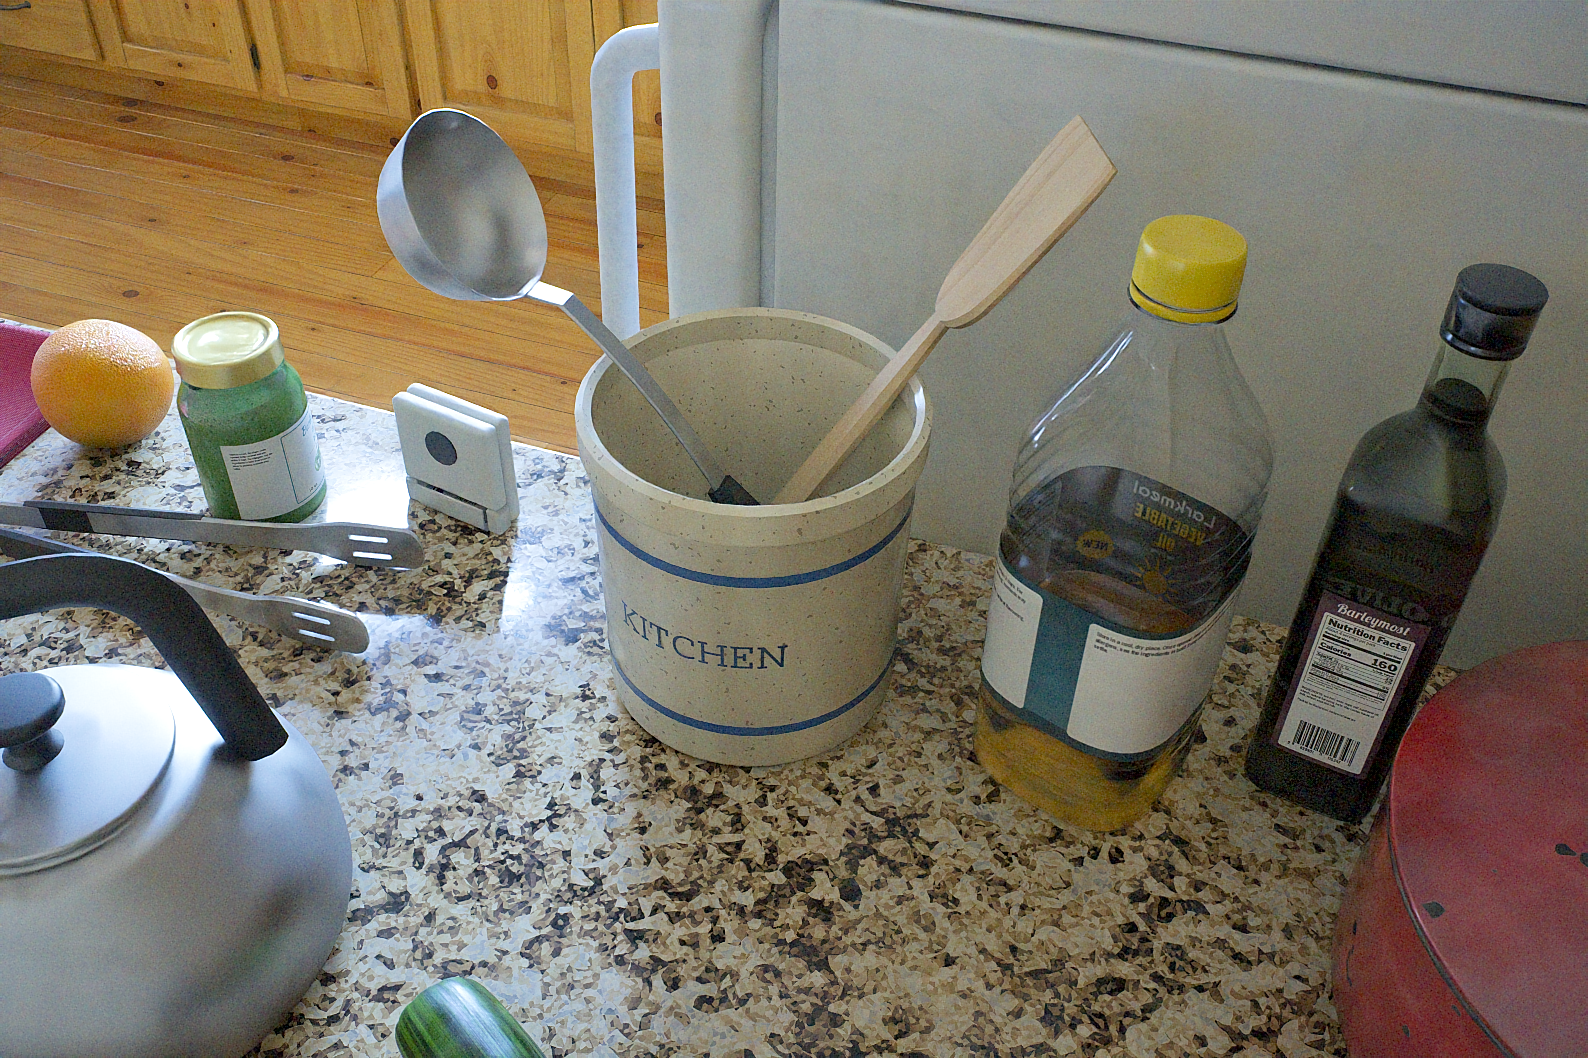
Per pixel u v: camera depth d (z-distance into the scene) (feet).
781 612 2.024
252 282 9.018
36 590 1.610
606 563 2.138
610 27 8.945
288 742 1.991
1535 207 2.161
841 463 2.211
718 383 2.317
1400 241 2.260
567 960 1.986
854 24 2.337
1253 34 2.142
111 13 10.170
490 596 2.540
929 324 2.111
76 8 10.246
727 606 2.013
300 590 2.538
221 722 1.830
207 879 1.763
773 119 2.535
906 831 2.170
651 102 9.182
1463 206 2.195
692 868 2.108
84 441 2.750
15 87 11.121
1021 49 2.272
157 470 2.786
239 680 1.804
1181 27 2.170
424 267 1.959
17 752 1.736
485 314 8.806
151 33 10.169
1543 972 1.582
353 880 2.077
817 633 2.075
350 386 8.187
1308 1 2.089
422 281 1.998
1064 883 2.105
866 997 1.954
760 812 2.190
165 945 1.718
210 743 1.851
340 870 1.969
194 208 9.726
